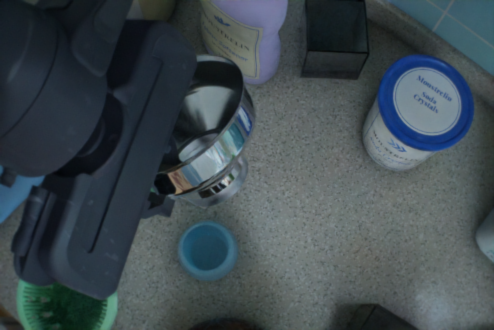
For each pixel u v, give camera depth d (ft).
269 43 1.950
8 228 2.036
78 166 1.083
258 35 1.805
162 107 1.238
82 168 1.076
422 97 1.804
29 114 0.813
